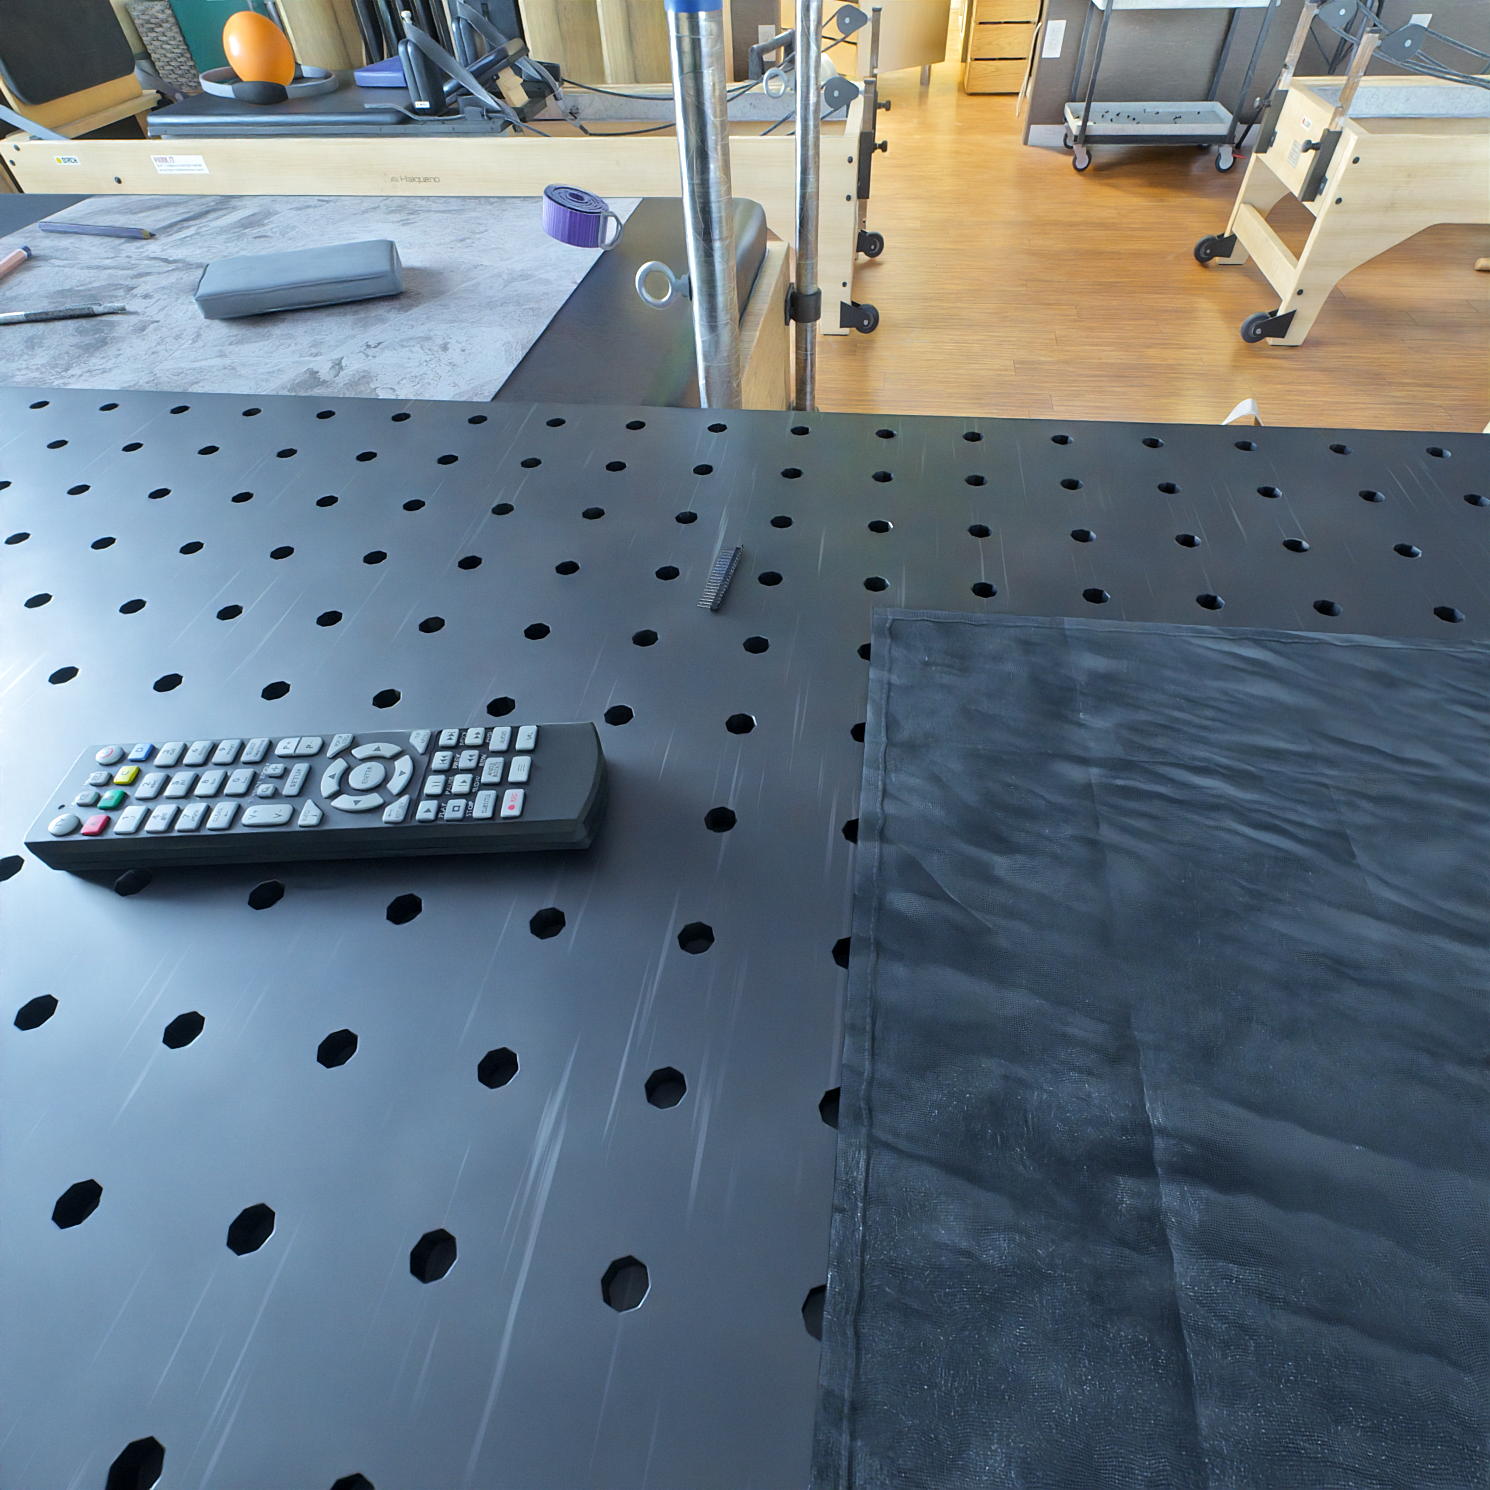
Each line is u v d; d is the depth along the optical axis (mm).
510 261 928
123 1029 258
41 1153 234
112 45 2443
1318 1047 243
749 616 384
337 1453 189
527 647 374
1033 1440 186
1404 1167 221
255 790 295
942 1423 189
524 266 916
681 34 453
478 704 350
